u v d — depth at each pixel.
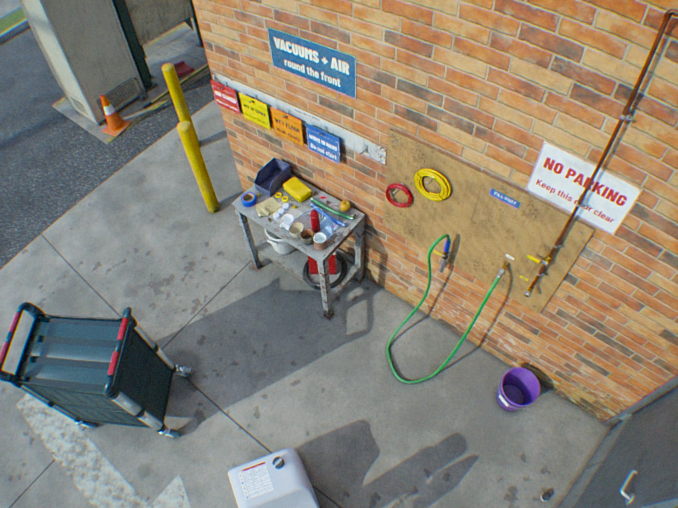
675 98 1.304
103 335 2.458
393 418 3.004
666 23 1.117
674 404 2.011
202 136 4.794
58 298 3.660
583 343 2.482
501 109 1.832
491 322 2.963
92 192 4.391
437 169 2.305
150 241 3.982
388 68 2.070
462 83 1.869
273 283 3.675
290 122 2.794
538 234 2.149
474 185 2.213
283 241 3.382
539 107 1.706
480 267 2.621
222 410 3.078
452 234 2.584
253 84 2.833
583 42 1.405
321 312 3.505
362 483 2.761
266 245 3.626
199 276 3.742
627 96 1.426
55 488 2.733
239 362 3.287
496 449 2.835
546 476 2.698
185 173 4.469
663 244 1.709
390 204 2.769
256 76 2.754
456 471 2.771
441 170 2.292
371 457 2.857
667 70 1.263
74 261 3.887
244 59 2.707
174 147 4.715
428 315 3.447
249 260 3.816
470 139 2.054
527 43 1.551
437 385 3.124
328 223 2.954
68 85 4.718
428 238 2.758
